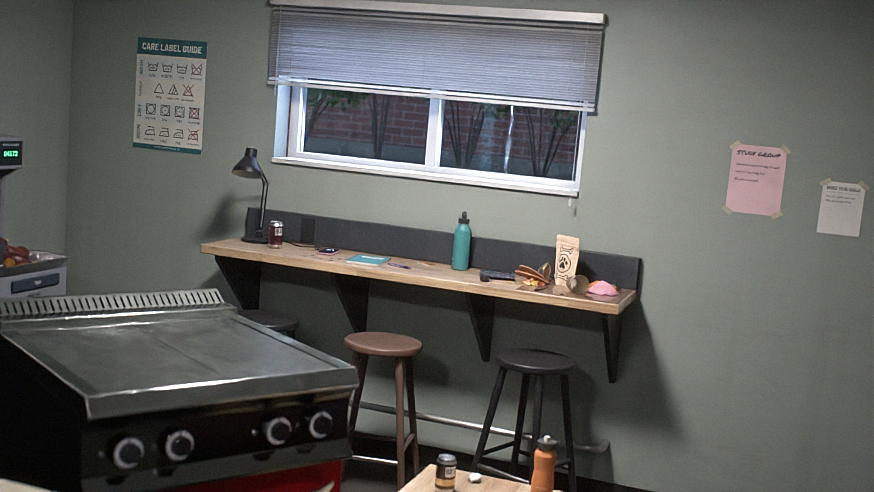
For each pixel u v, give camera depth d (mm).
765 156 4309
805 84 4230
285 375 2929
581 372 4667
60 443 2755
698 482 4542
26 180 5214
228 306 3616
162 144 5274
